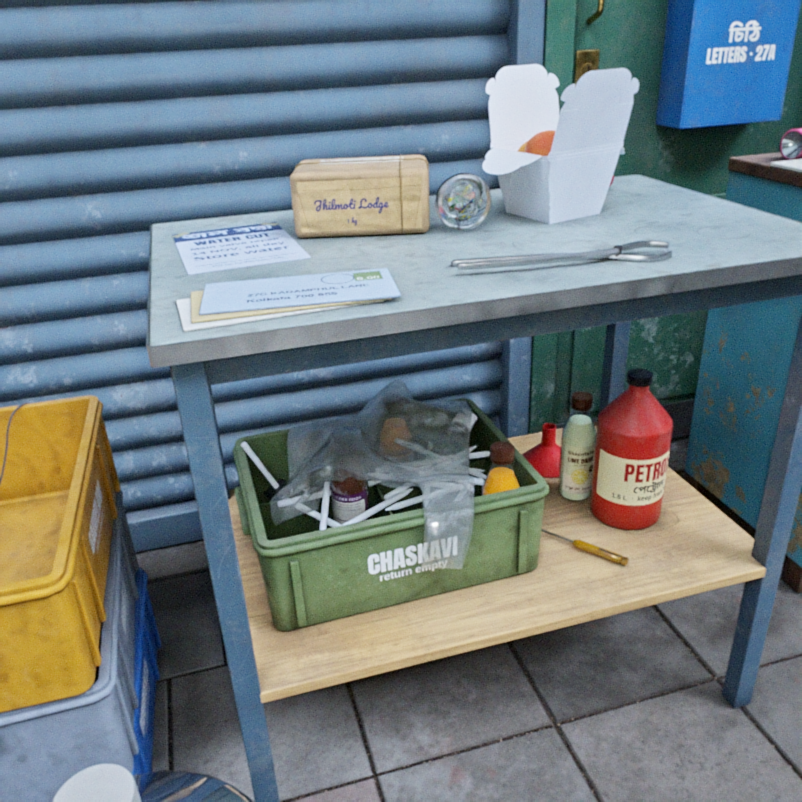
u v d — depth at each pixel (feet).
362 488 3.625
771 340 4.641
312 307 2.466
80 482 3.153
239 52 4.367
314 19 4.364
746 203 4.656
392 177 3.188
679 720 3.979
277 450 3.990
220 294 2.585
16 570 3.476
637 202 3.698
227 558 2.722
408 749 3.888
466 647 3.258
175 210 4.595
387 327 2.453
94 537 3.266
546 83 3.582
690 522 3.937
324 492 3.627
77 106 4.260
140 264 4.687
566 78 4.777
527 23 4.583
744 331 4.860
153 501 5.389
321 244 3.235
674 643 4.468
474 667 4.358
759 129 5.465
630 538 3.839
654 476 3.753
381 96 4.666
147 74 4.246
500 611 3.406
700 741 3.860
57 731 2.908
